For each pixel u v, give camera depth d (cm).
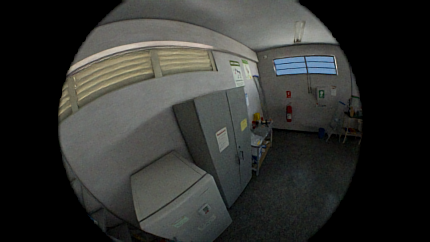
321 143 159.4
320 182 83.8
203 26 94.4
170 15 54.8
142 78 73.2
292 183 122.6
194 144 93.8
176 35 74.0
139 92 70.1
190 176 58.0
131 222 51.5
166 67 88.3
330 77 107.6
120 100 58.5
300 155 171.2
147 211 32.8
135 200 39.2
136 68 66.8
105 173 46.6
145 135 77.9
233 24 95.7
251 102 231.9
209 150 79.1
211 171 95.6
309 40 92.6
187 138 99.8
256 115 231.7
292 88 220.3
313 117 197.1
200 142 83.0
